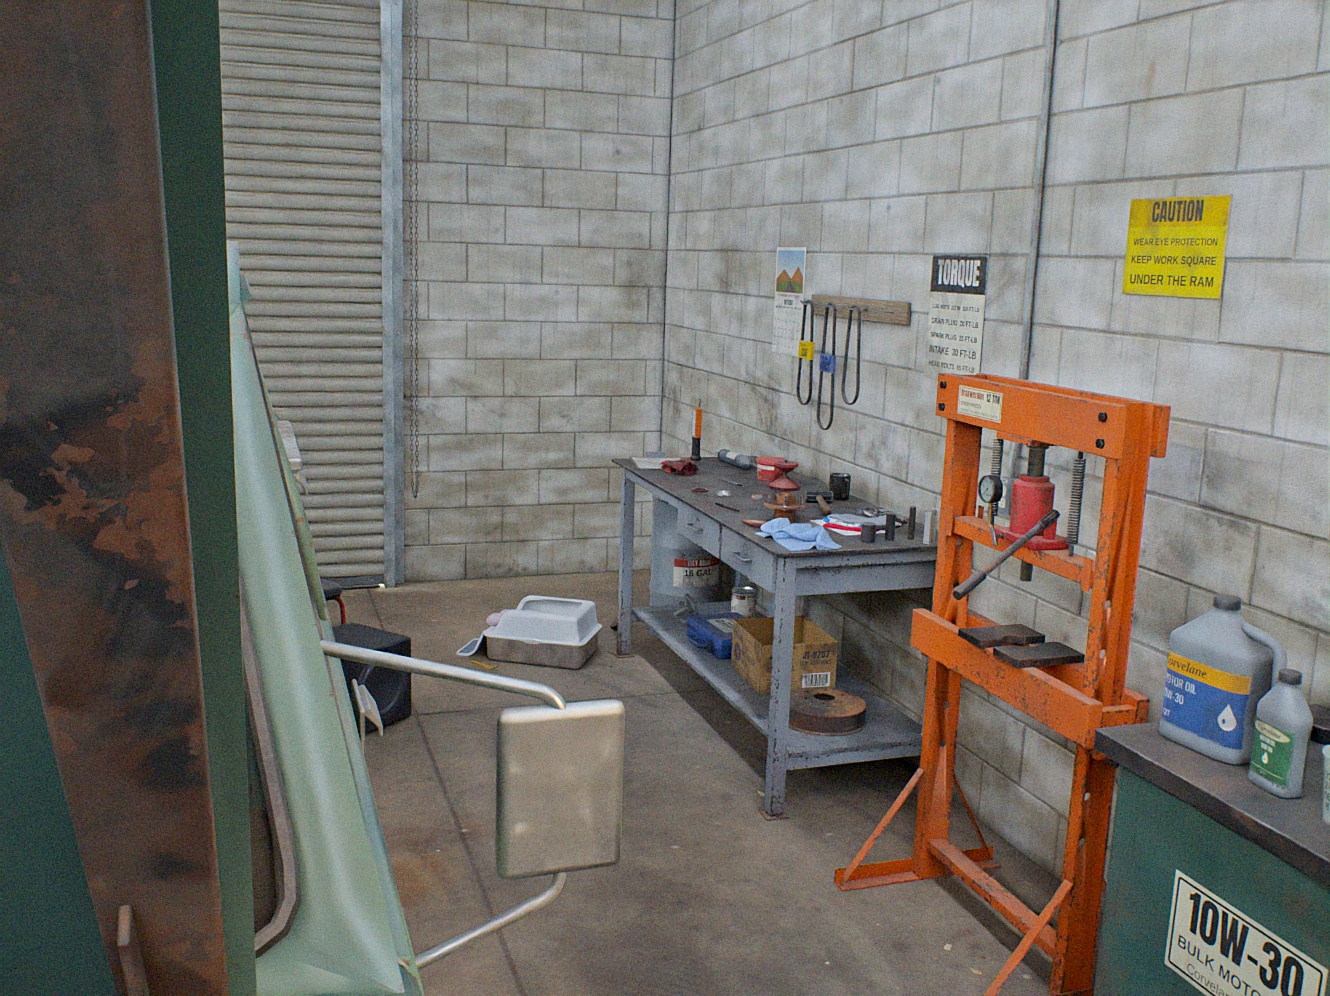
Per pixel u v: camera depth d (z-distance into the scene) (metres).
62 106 0.304
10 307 0.343
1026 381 3.220
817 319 5.072
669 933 3.301
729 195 5.936
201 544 0.485
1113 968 2.544
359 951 1.044
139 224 0.333
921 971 3.159
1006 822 3.897
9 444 0.379
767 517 4.328
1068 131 3.507
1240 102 2.899
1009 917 3.221
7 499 0.395
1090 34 3.406
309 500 6.387
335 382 6.318
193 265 0.389
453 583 6.714
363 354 6.337
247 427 1.299
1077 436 2.834
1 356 0.354
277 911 1.039
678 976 3.103
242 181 5.995
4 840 0.616
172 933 0.647
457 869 3.605
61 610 0.440
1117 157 3.314
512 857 1.212
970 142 3.979
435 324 6.491
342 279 6.233
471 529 6.763
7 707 0.540
